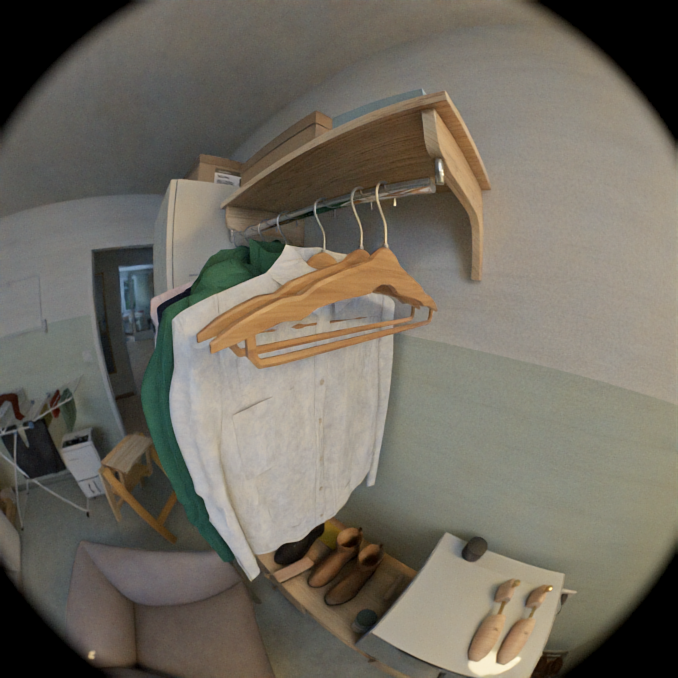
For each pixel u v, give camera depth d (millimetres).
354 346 466
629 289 193
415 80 354
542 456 365
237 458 310
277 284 304
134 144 658
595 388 274
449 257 464
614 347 237
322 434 460
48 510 614
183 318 221
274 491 385
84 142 403
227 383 284
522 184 306
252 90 559
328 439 481
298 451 404
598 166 163
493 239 387
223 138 895
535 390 376
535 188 290
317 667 404
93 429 1191
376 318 502
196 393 241
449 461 543
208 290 330
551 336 340
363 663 426
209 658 224
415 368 579
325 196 531
